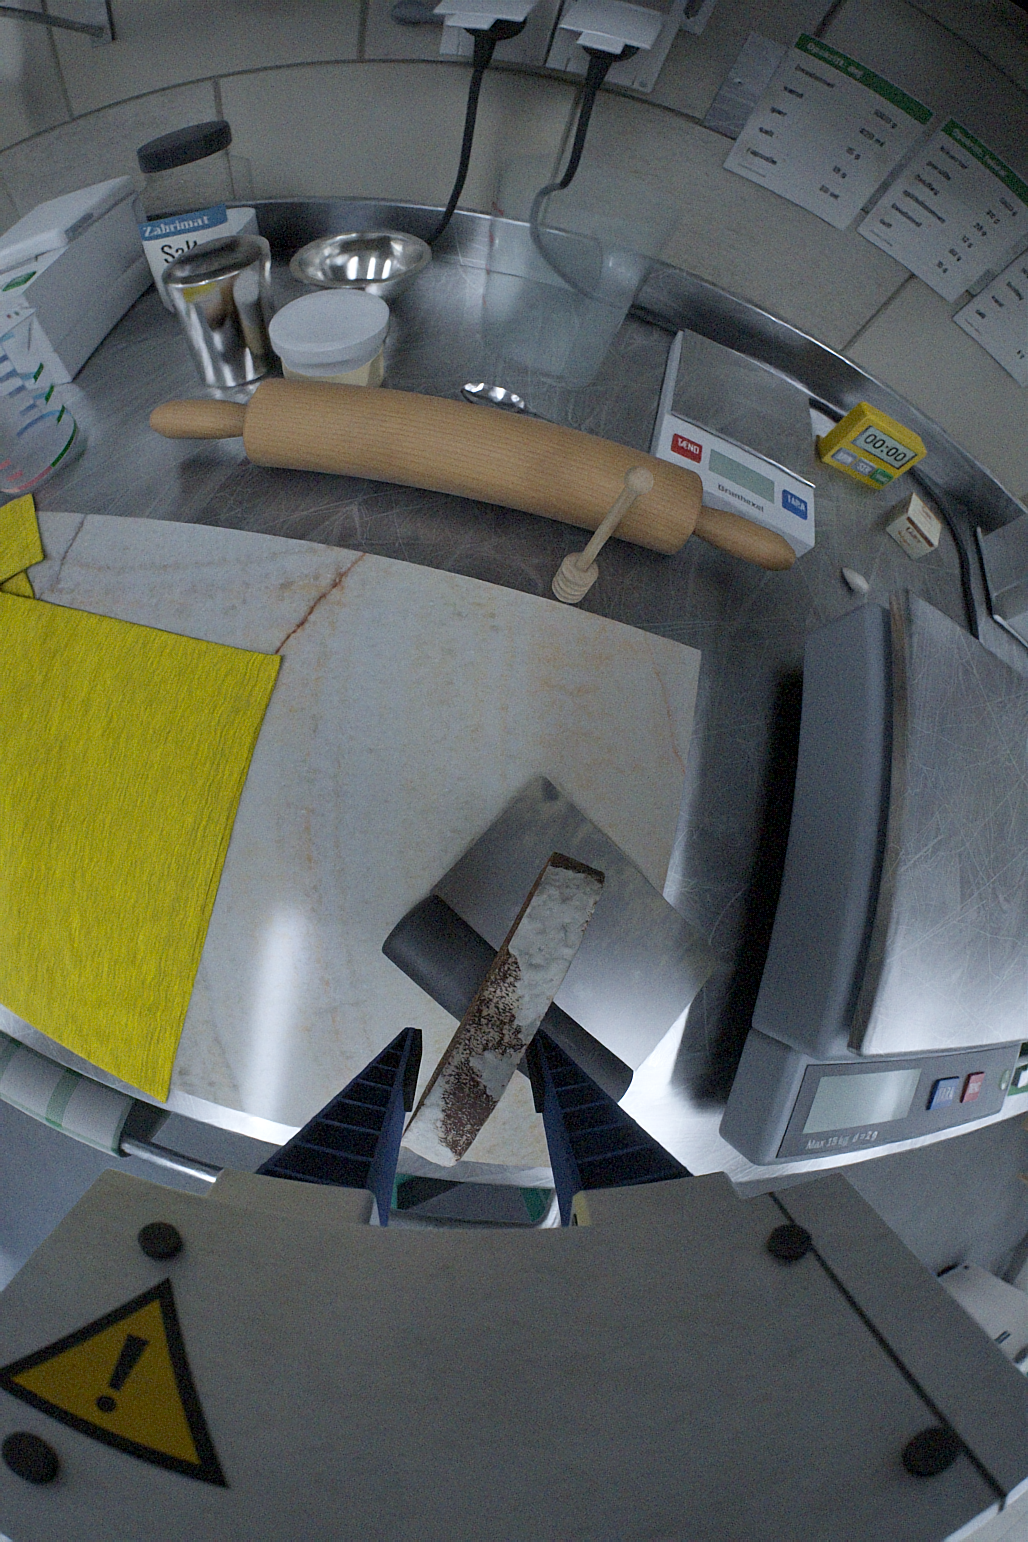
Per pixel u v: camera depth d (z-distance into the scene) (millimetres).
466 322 308
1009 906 208
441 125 180
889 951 188
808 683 286
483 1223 261
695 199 218
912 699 205
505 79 133
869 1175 1263
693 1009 278
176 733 243
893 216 155
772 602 318
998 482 340
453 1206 767
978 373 252
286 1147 83
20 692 225
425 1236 53
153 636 245
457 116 171
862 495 356
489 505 290
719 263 275
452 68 123
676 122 150
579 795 278
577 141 160
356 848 256
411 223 272
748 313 302
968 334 221
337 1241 50
